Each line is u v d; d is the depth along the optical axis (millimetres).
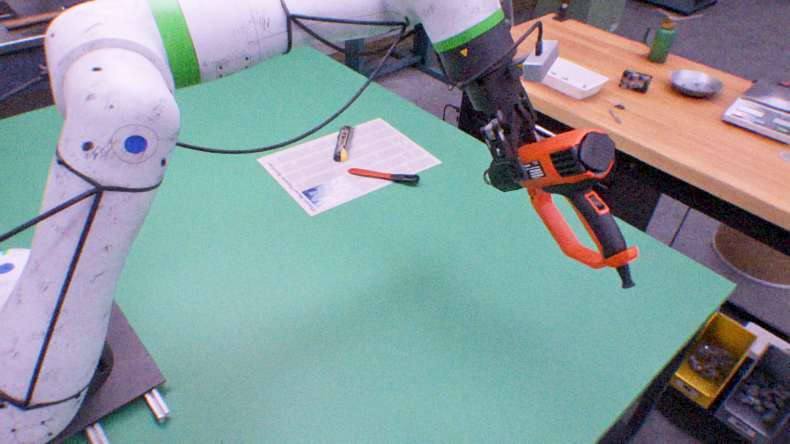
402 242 1279
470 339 1070
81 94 530
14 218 1298
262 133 1628
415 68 3915
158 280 1161
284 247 1253
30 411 653
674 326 1112
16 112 2630
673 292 1185
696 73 1673
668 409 1885
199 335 1055
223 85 1856
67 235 570
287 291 1150
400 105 1790
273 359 1019
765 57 4292
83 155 534
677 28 4717
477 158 1563
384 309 1121
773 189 1267
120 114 518
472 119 1882
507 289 1175
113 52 578
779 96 1513
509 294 1164
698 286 1202
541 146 771
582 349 1060
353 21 754
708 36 4597
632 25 4736
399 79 3777
